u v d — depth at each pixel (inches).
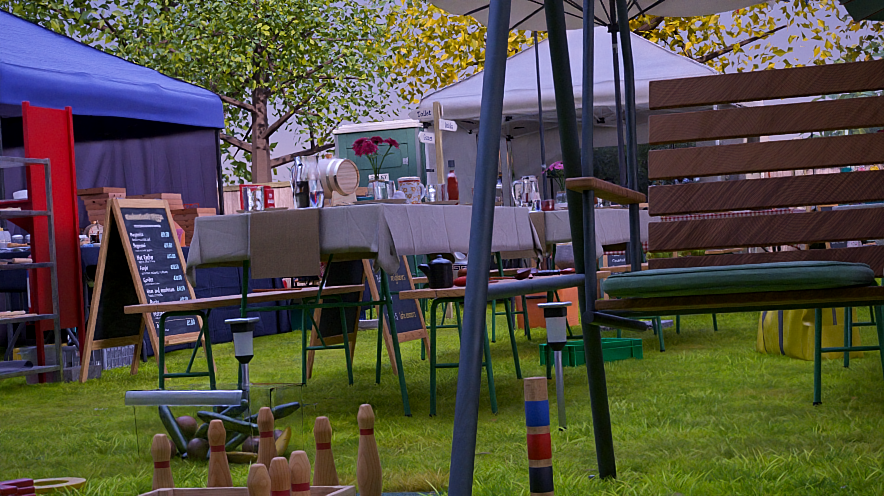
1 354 502.17
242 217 228.92
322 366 350.94
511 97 661.04
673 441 181.89
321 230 224.90
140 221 344.93
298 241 224.80
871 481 143.66
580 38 698.59
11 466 197.99
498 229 271.13
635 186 135.35
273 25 926.66
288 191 876.65
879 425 183.22
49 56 460.13
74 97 438.94
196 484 170.18
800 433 184.54
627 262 421.90
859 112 134.22
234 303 246.91
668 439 186.06
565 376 283.45
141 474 180.76
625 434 189.32
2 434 238.21
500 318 549.06
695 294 112.00
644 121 769.09
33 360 352.41
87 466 186.79
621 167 421.98
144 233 344.91
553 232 332.38
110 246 340.60
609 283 111.54
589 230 120.41
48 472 186.41
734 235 134.76
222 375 335.97
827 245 575.37
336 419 232.00
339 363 355.63
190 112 502.35
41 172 351.23
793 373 259.16
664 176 138.17
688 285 109.54
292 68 924.19
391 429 214.38
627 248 421.86
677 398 229.94
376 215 222.46
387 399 256.96
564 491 146.82
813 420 190.75
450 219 248.54
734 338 358.95
